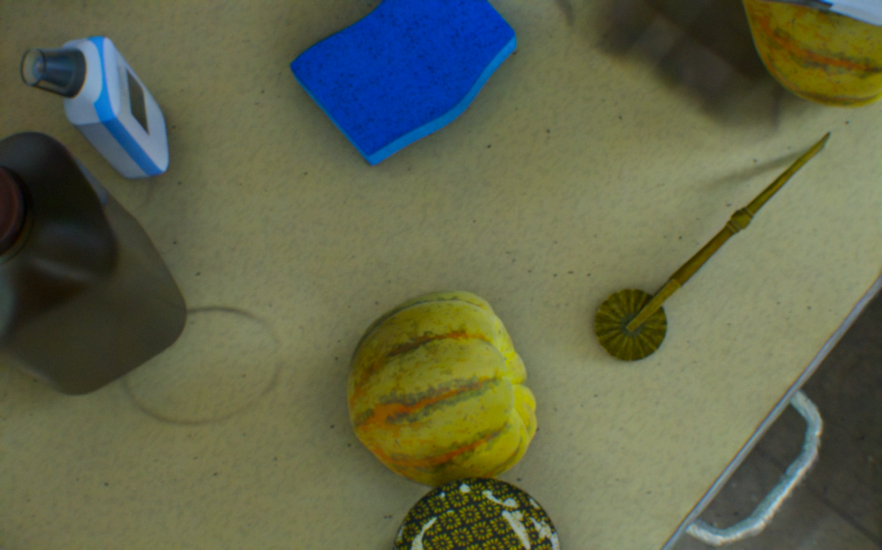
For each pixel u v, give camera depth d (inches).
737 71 40.56
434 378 36.06
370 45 40.18
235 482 39.64
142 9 41.86
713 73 40.59
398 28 40.21
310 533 39.31
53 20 41.97
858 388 74.35
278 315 40.28
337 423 39.73
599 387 39.46
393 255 40.35
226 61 41.48
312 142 40.97
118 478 39.84
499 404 36.20
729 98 40.47
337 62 40.16
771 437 74.22
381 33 40.22
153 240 40.80
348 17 41.47
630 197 40.21
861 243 39.65
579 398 39.45
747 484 73.94
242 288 40.45
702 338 39.51
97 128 36.89
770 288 39.61
